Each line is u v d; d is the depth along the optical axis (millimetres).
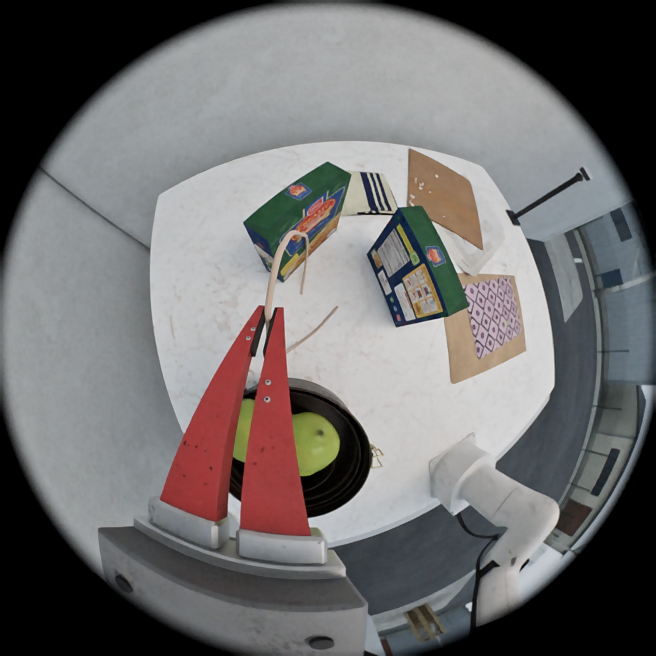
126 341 421
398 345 300
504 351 327
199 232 277
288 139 373
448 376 307
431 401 300
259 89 172
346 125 350
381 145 335
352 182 304
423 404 298
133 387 409
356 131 378
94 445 170
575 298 1698
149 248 571
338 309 293
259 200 292
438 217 324
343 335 292
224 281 278
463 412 307
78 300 211
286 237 109
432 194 329
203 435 55
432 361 305
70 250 150
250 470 51
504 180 534
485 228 348
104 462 176
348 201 300
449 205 332
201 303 272
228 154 356
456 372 307
